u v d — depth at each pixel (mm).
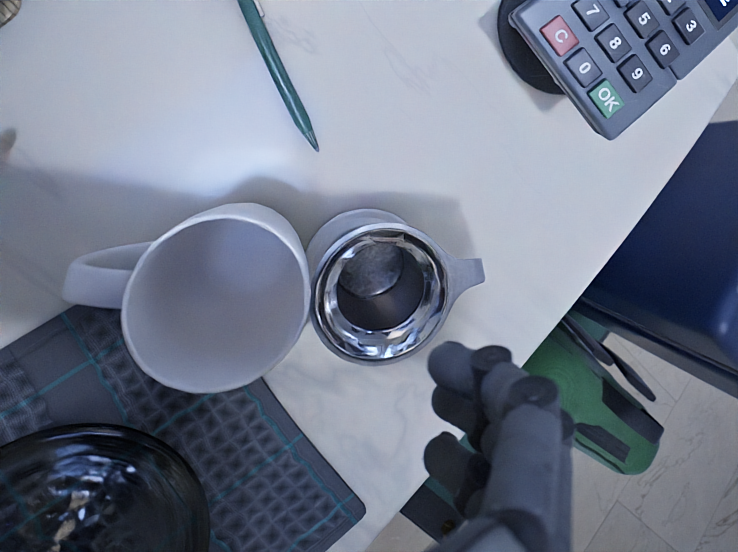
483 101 318
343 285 239
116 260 160
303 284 179
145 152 211
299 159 251
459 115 307
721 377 469
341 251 200
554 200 322
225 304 195
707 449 1113
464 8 330
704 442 1115
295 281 201
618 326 653
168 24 233
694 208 596
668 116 394
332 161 260
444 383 113
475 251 285
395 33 301
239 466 186
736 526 1081
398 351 195
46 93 194
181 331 159
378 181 269
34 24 199
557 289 303
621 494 961
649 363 1109
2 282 165
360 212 255
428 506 639
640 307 512
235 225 220
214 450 183
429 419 238
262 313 192
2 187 175
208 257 208
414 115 292
